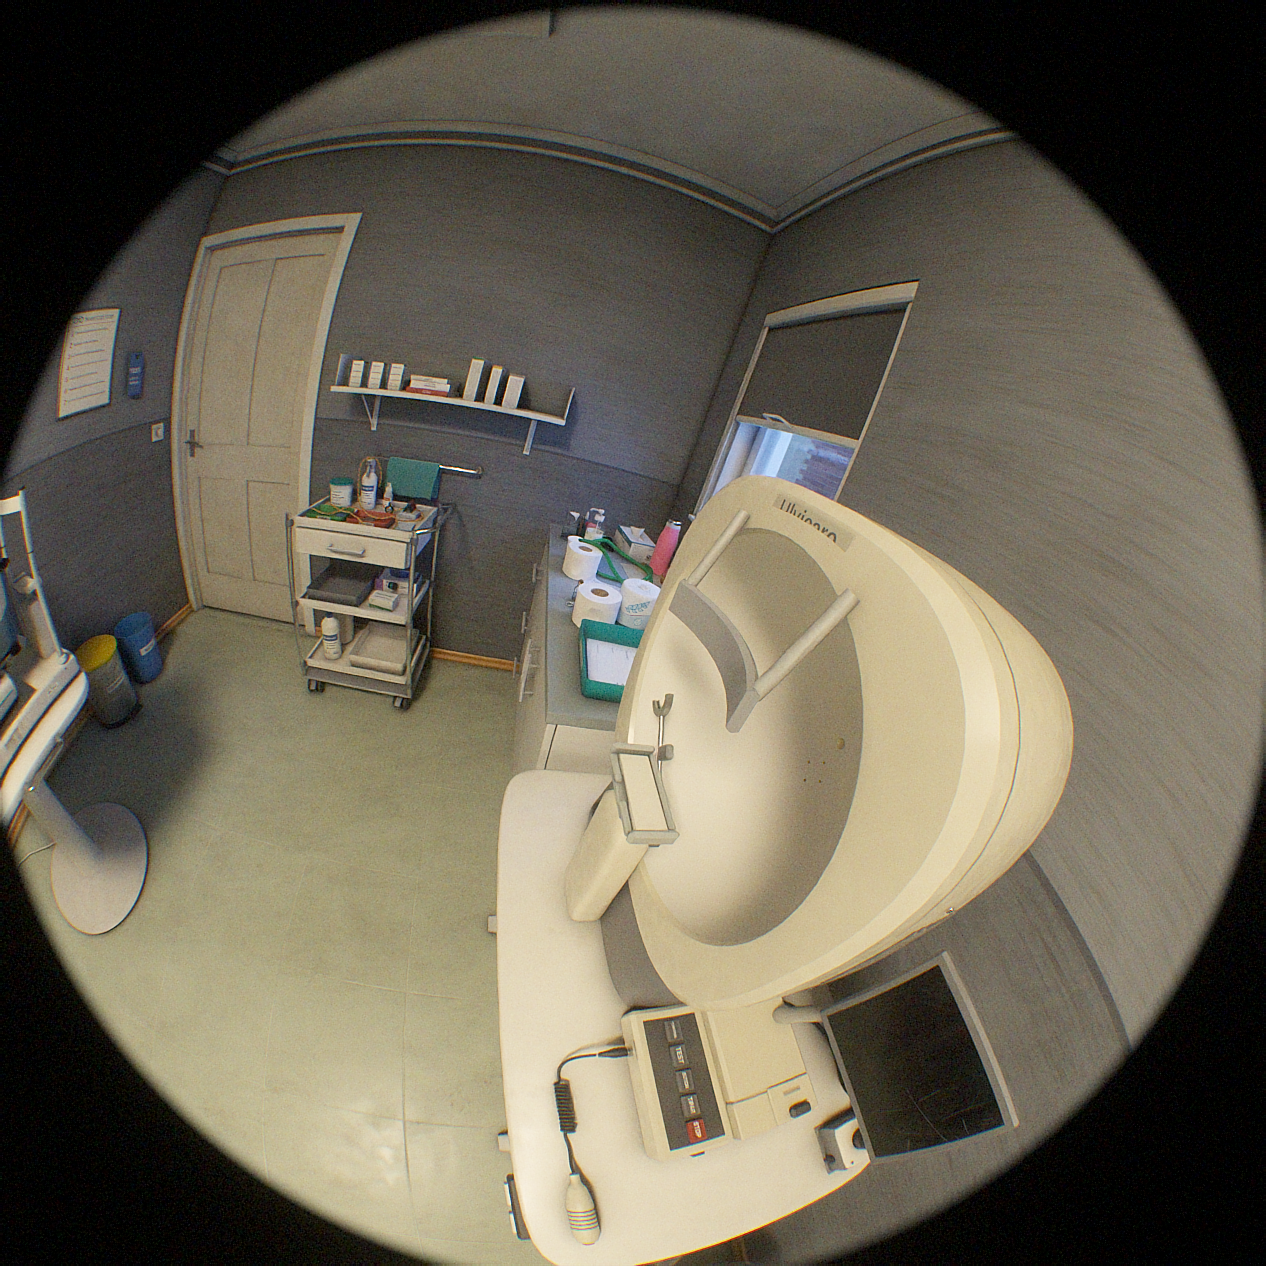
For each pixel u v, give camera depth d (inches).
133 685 40.53
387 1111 18.47
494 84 15.97
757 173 31.67
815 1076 14.40
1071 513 12.58
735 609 20.85
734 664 12.21
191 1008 15.28
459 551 70.39
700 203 40.23
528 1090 12.09
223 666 55.62
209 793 37.40
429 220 35.94
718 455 58.08
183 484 48.08
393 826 48.59
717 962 10.71
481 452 61.25
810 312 35.87
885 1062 8.43
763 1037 14.96
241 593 65.92
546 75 15.13
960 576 8.93
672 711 23.53
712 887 16.72
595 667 36.57
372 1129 15.89
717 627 13.80
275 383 46.31
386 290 41.59
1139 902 5.78
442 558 70.48
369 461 51.03
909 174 16.21
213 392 42.13
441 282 43.22
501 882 22.33
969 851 5.52
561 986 17.78
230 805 38.14
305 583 66.33
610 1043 15.44
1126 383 7.35
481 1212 11.21
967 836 5.42
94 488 25.11
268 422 49.88
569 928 21.10
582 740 32.38
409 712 67.06
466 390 48.97
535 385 56.51
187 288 25.22
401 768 57.07
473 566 72.54
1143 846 6.72
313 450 53.59
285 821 41.19
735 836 19.43
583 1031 15.75
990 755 5.40
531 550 72.86
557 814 28.20
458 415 56.89
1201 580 5.44
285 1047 18.96
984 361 16.57
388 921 37.45
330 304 39.72
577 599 41.13
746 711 10.42
